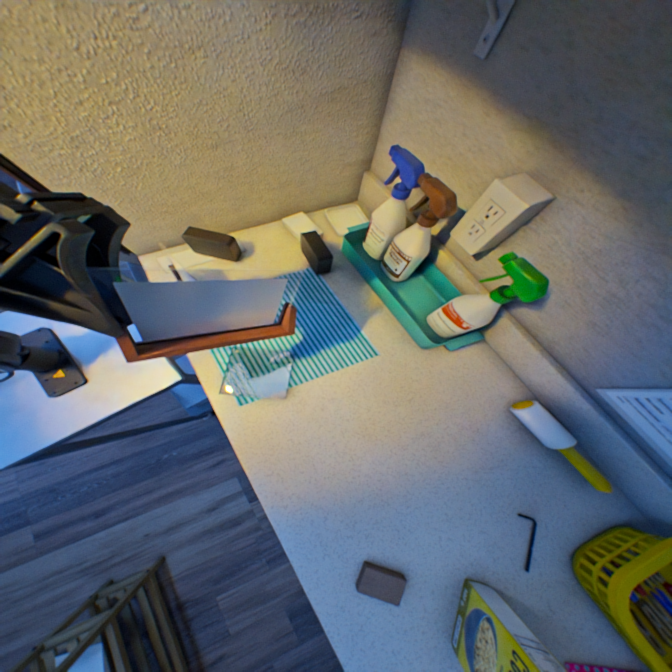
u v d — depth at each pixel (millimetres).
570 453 429
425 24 326
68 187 386
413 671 350
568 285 350
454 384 496
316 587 377
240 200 525
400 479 433
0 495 1137
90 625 806
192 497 1169
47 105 296
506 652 293
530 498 432
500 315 458
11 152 324
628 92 222
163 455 1224
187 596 1047
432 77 354
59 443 457
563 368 427
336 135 464
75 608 1018
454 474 439
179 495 1169
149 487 1175
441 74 342
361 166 555
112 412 457
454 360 513
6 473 1168
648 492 398
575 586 392
